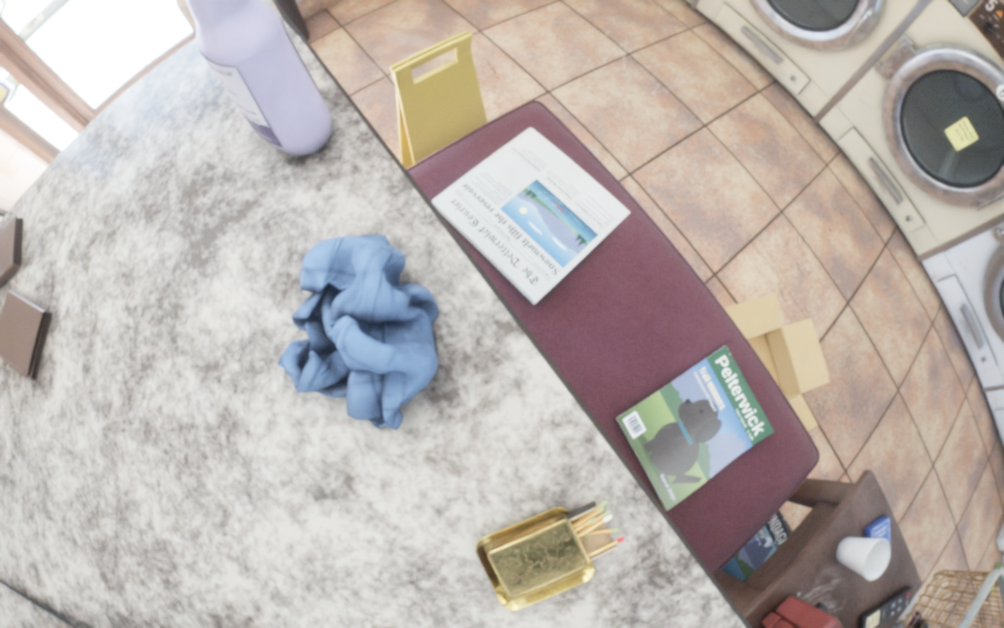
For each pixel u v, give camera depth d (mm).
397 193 322
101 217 318
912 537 985
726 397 730
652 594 242
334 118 343
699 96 1474
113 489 249
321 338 272
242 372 282
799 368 1078
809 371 1066
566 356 760
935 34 741
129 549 235
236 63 216
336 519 256
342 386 261
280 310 295
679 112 1444
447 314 296
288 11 1336
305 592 239
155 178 329
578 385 744
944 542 958
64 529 232
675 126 1424
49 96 981
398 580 245
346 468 266
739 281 1262
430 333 277
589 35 1549
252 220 315
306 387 250
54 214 321
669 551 251
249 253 307
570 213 825
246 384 280
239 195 322
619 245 818
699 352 761
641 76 1490
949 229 1081
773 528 893
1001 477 1007
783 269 1277
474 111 1001
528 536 239
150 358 282
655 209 1324
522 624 237
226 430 270
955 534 961
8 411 257
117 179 330
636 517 259
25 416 258
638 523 258
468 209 813
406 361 233
